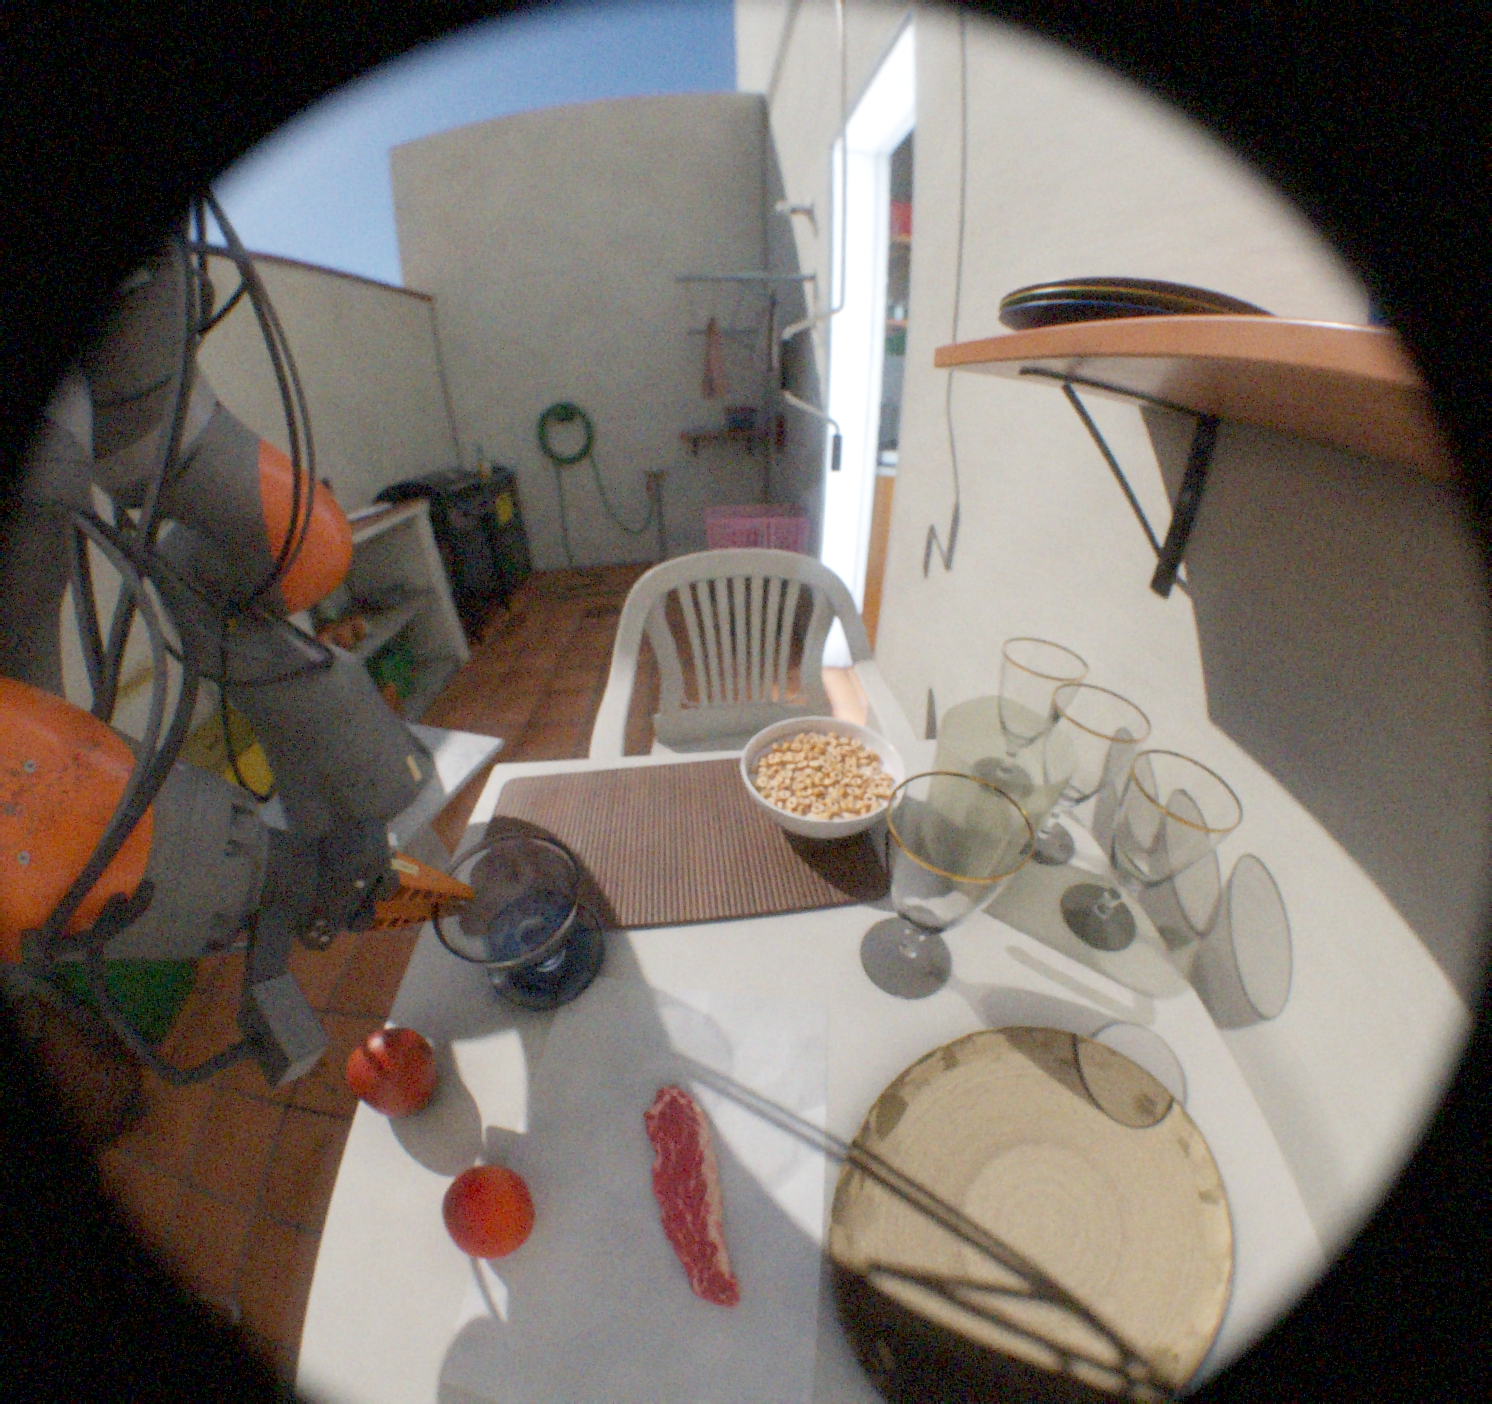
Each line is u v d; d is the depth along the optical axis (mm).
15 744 91
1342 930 226
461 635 2393
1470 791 138
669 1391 163
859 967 383
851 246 1258
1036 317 247
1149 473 385
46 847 99
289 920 209
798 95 1186
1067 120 288
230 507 317
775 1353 180
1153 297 174
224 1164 634
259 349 1253
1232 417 252
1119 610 463
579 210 2181
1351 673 222
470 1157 263
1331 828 242
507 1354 170
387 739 594
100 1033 725
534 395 2904
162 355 182
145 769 129
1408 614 173
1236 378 140
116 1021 108
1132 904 409
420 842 721
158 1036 796
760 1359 178
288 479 369
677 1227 231
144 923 139
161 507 154
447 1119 281
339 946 1124
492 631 2773
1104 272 353
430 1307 183
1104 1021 325
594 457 3220
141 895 133
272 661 423
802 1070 319
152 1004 801
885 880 447
